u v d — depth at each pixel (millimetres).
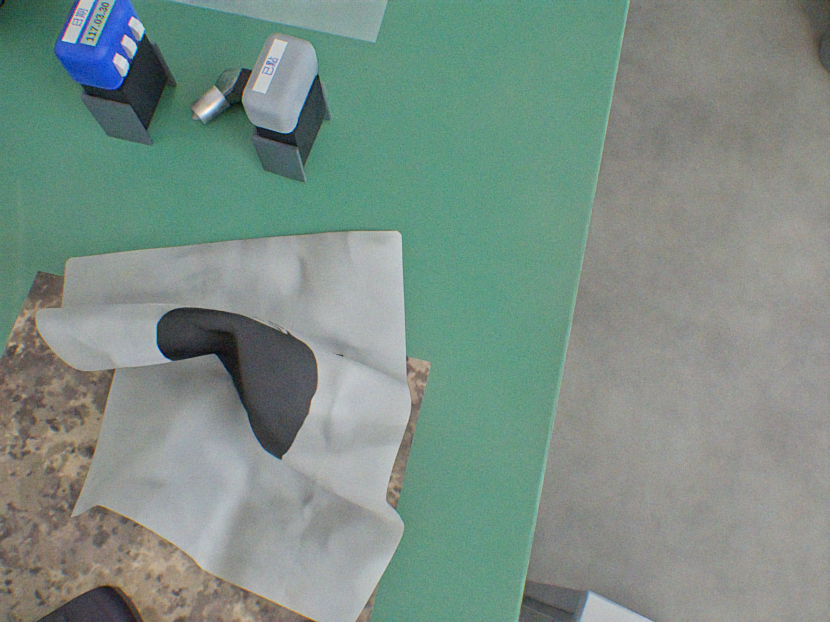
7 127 504
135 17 443
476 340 463
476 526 429
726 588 1225
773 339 1358
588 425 1304
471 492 435
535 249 483
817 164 1471
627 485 1273
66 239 480
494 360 460
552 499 1264
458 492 435
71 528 423
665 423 1307
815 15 1582
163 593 414
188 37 529
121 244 479
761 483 1278
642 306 1374
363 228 486
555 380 456
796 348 1354
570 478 1275
